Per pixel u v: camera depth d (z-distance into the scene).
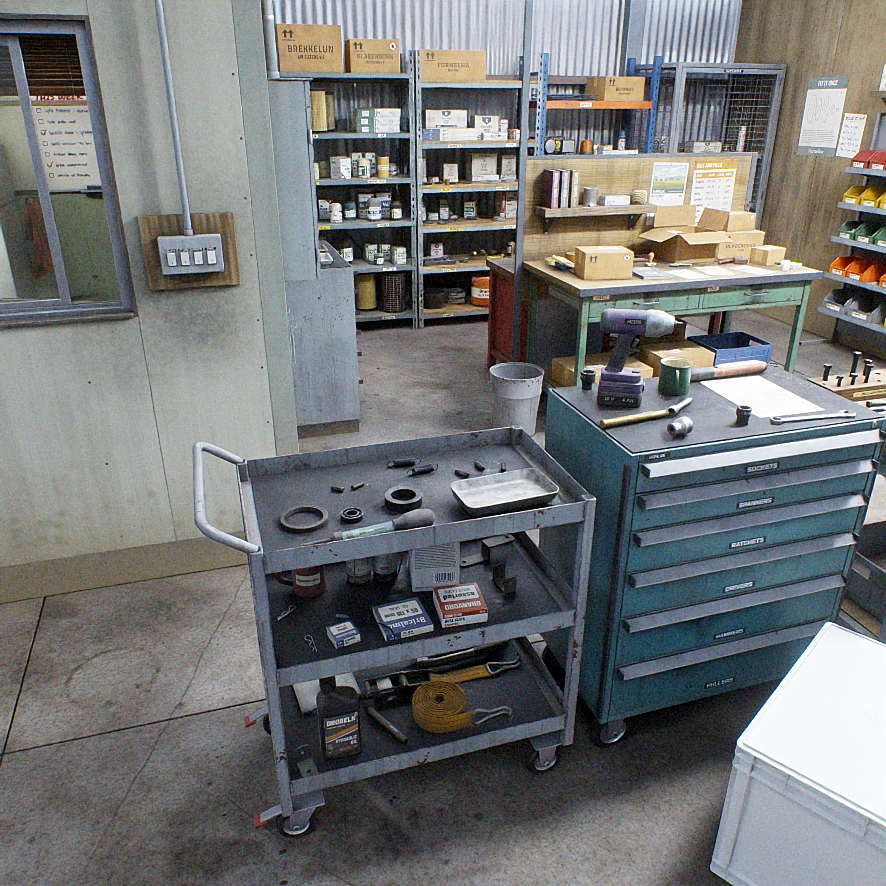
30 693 2.402
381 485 1.900
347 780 1.853
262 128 2.461
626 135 6.538
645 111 6.535
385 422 4.433
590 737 2.244
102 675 2.479
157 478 2.820
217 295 2.624
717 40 6.626
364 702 2.098
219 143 2.437
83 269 5.711
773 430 1.869
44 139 5.293
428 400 4.759
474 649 2.240
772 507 1.952
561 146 6.119
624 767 2.143
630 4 6.170
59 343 2.530
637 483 1.782
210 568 3.034
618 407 2.006
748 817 1.728
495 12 5.984
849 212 5.655
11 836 1.932
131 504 2.830
